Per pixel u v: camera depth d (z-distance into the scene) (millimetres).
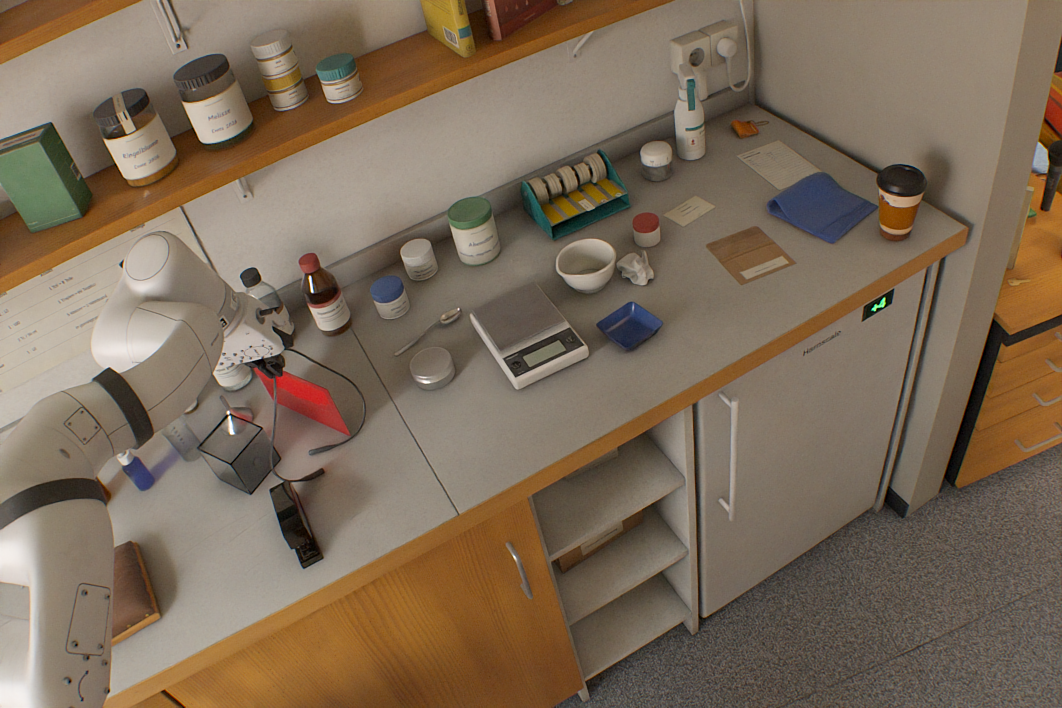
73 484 596
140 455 1314
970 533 1879
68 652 563
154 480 1267
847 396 1545
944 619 1744
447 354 1303
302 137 1136
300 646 1157
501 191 1577
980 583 1784
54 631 556
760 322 1267
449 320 1404
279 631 1115
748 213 1467
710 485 1480
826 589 1863
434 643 1316
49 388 1369
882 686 1671
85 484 607
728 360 1223
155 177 1121
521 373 1245
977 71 1193
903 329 1506
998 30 1119
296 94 1196
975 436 1784
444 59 1226
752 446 1473
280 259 1455
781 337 1239
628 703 1766
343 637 1192
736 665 1779
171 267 805
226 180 1117
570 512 1423
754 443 1470
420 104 1410
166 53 1157
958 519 1913
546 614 1431
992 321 1597
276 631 1075
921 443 1769
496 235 1491
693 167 1603
